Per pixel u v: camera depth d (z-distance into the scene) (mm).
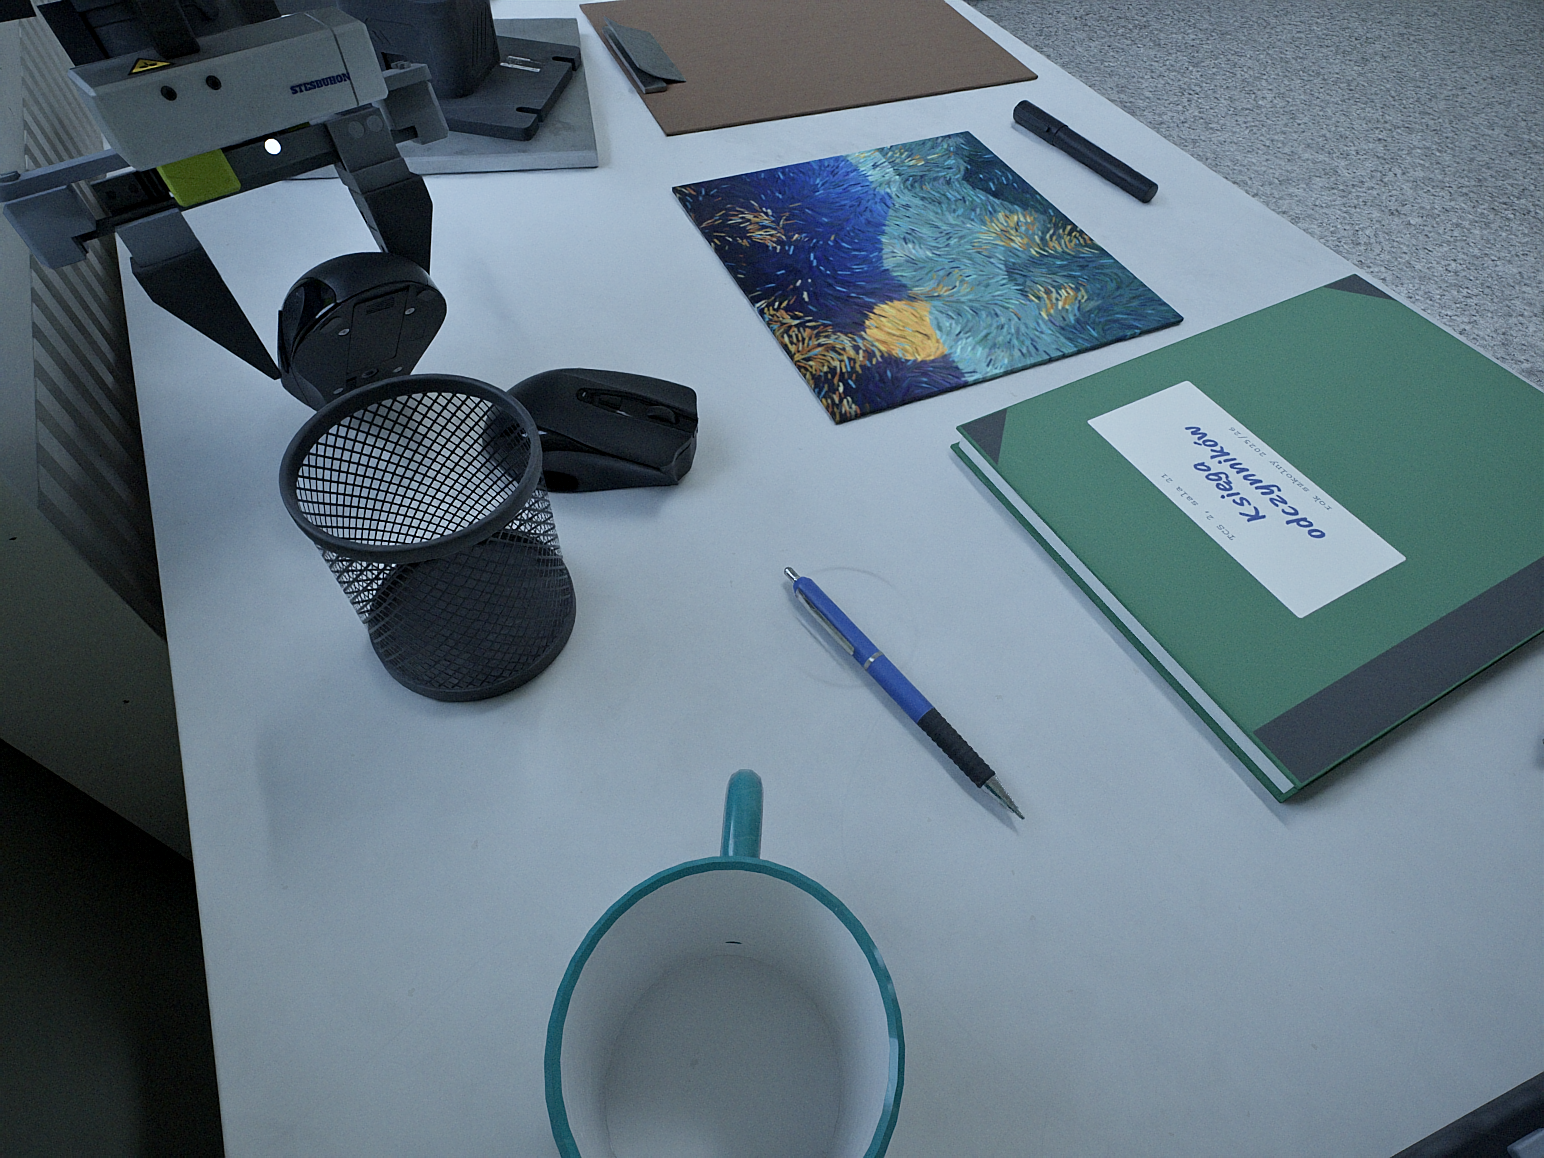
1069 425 430
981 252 539
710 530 396
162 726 503
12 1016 444
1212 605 366
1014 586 386
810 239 537
